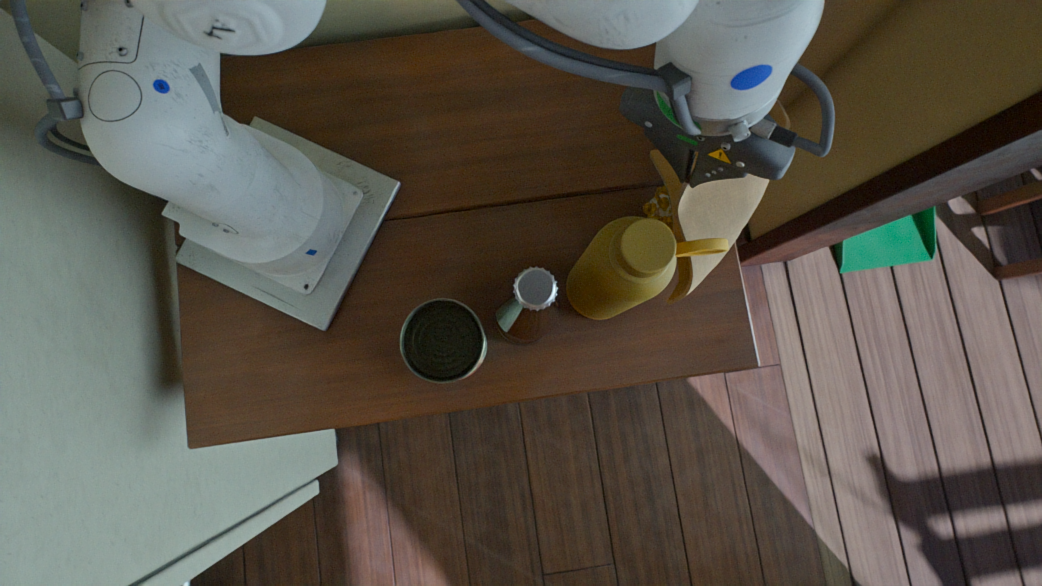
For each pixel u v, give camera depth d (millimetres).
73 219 544
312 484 1098
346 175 626
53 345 498
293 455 1011
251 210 469
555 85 656
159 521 611
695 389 1402
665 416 1392
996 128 659
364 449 1368
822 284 1446
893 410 1404
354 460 1364
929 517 1369
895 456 1388
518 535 1346
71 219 541
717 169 439
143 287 640
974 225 1476
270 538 1335
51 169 524
